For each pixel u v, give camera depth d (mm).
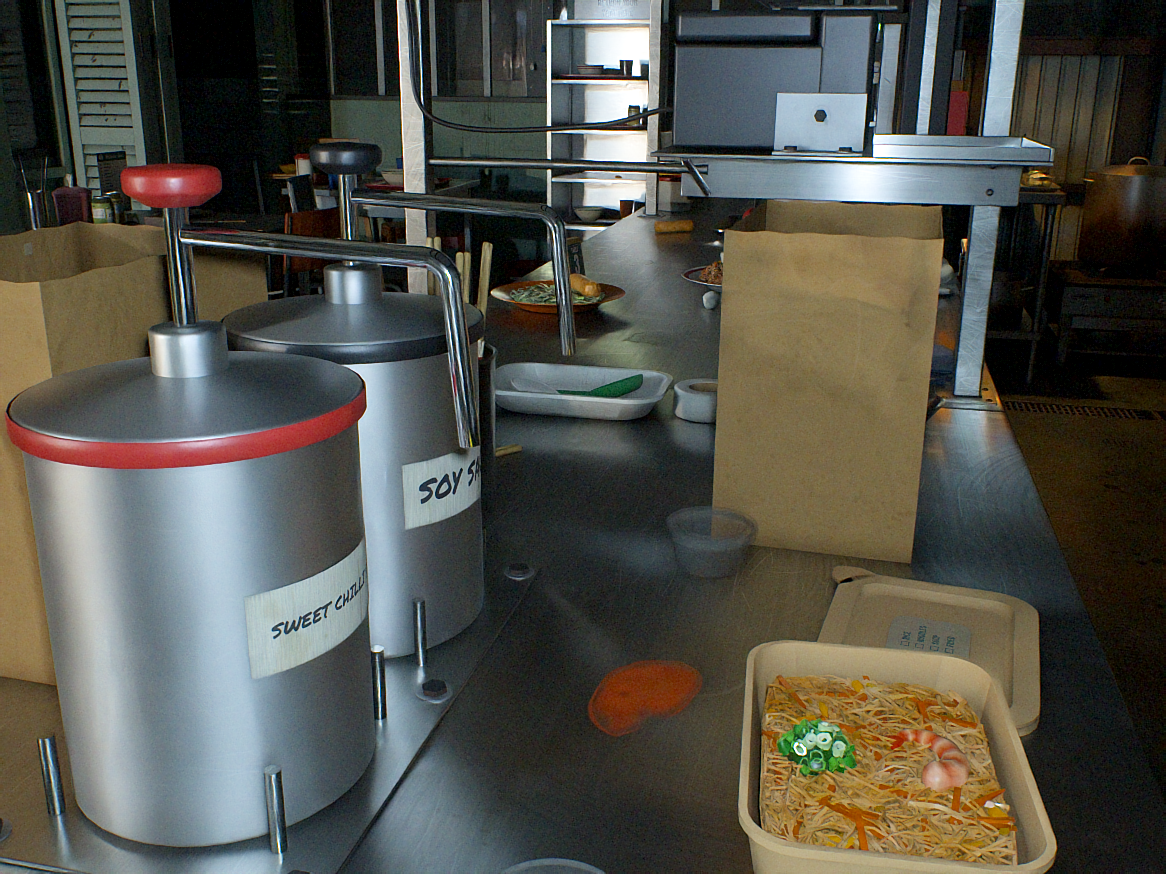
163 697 497
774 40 1056
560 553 860
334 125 6486
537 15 6046
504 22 8504
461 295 486
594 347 1510
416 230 1371
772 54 1056
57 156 4767
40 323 597
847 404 829
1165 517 3397
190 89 9239
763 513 869
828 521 858
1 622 670
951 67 3426
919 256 783
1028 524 923
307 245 493
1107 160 5711
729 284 825
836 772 524
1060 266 5242
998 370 5089
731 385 847
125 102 5012
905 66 3457
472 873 515
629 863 523
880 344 809
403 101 1328
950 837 482
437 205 662
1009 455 1092
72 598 495
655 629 743
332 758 547
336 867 514
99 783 523
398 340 636
